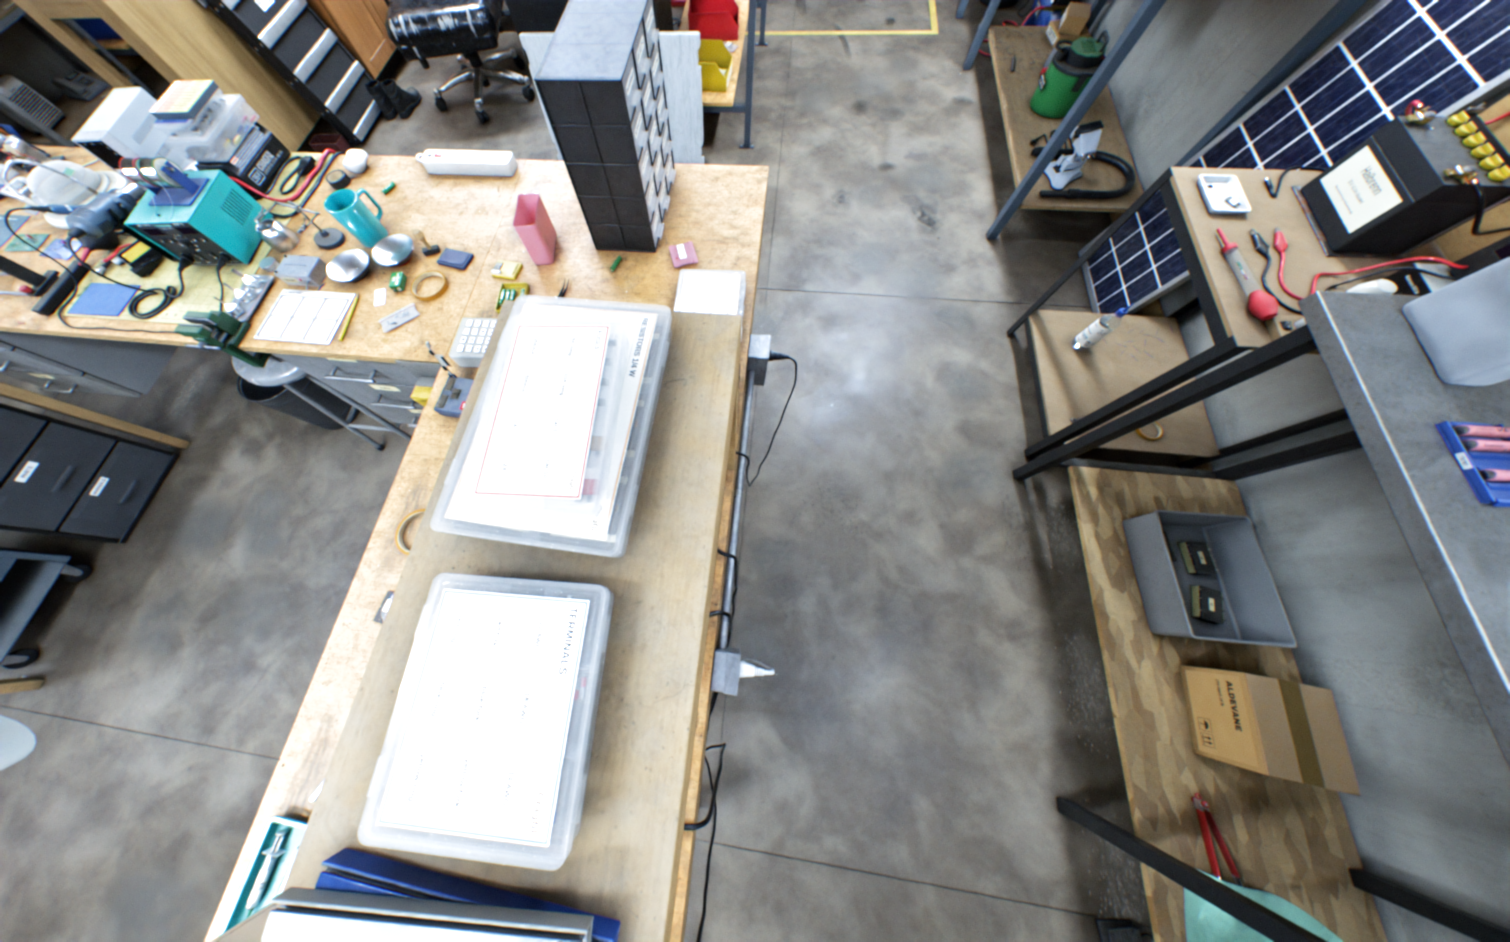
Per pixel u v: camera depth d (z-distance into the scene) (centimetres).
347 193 91.0
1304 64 124.7
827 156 224.9
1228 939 96.2
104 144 93.3
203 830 131.6
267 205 104.3
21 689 146.0
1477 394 65.1
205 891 126.0
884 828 121.8
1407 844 96.3
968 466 159.0
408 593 29.8
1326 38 123.1
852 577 147.1
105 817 134.5
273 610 155.2
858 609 143.3
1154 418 106.4
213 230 90.0
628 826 24.2
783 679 137.0
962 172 214.6
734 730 132.7
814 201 213.5
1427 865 93.4
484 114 249.0
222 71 204.3
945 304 186.1
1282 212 105.2
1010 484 155.6
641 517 30.7
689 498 31.0
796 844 121.6
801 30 268.4
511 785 22.8
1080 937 111.2
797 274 197.2
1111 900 113.4
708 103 212.6
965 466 159.1
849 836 121.6
